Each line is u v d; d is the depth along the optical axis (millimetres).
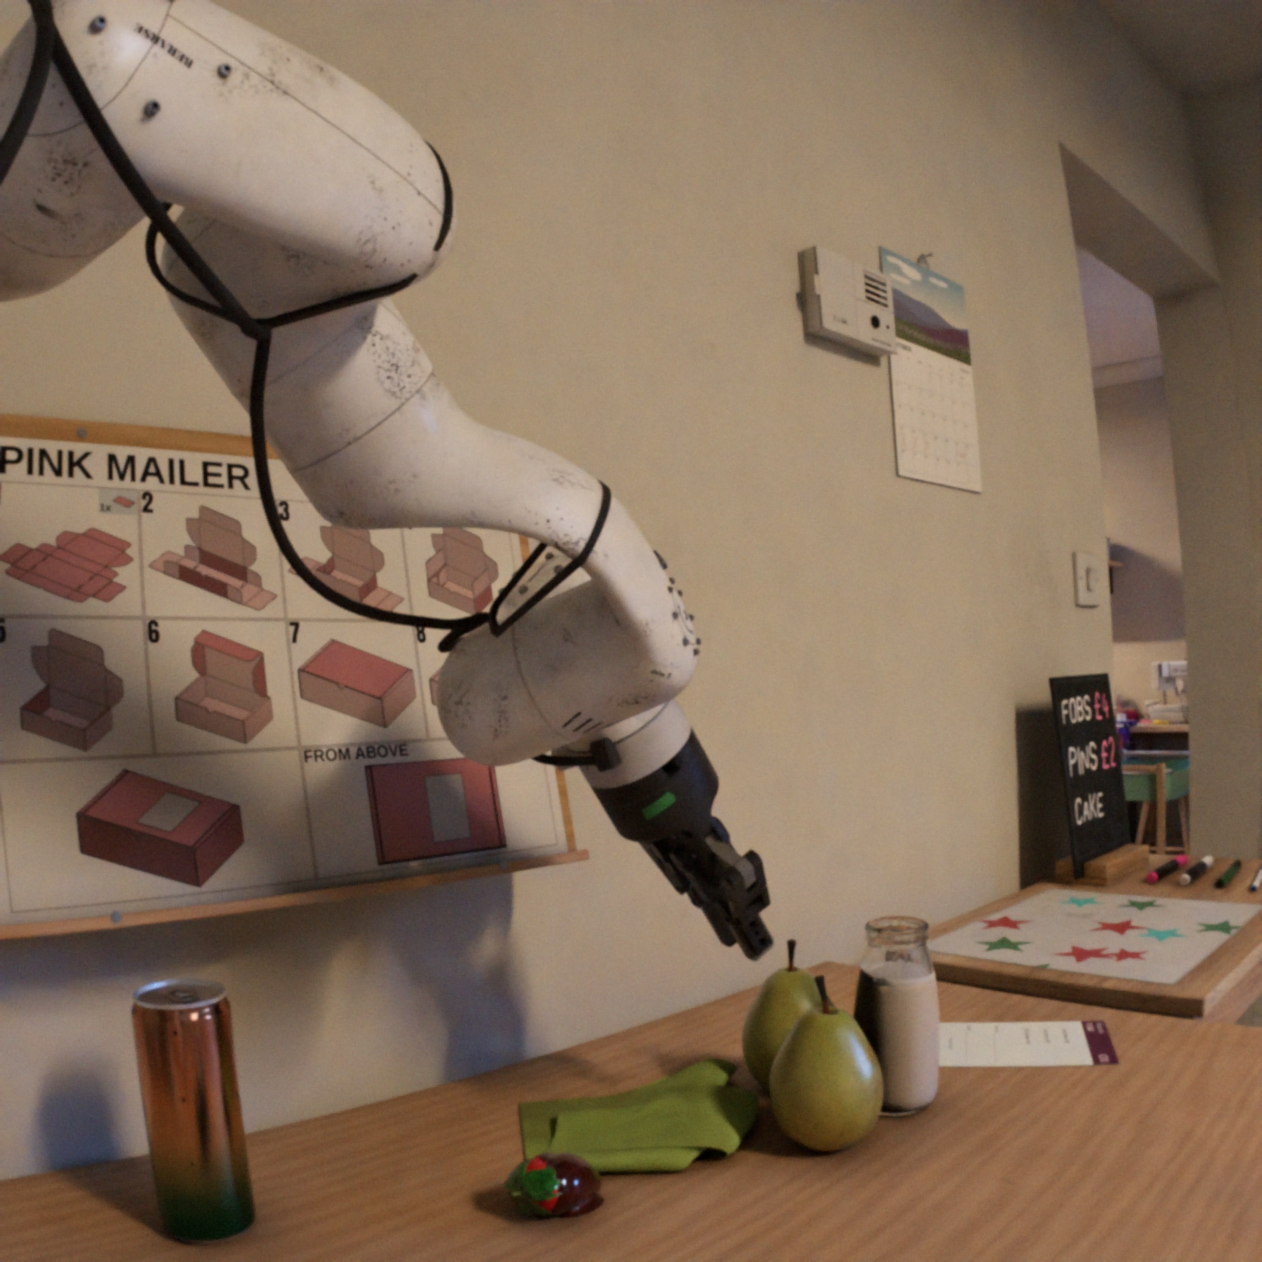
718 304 1061
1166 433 4987
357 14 784
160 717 616
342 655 714
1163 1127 591
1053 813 1507
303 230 343
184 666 635
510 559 836
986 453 1424
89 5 265
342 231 353
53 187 289
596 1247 515
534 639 529
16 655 564
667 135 1028
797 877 1090
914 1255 483
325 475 452
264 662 674
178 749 618
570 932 884
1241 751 2399
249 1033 684
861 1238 508
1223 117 2387
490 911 831
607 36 979
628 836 654
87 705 586
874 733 1197
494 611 561
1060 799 1525
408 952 777
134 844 583
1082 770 1398
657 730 625
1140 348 4820
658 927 952
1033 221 1617
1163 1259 436
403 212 373
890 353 1235
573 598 533
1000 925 1171
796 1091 613
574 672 519
